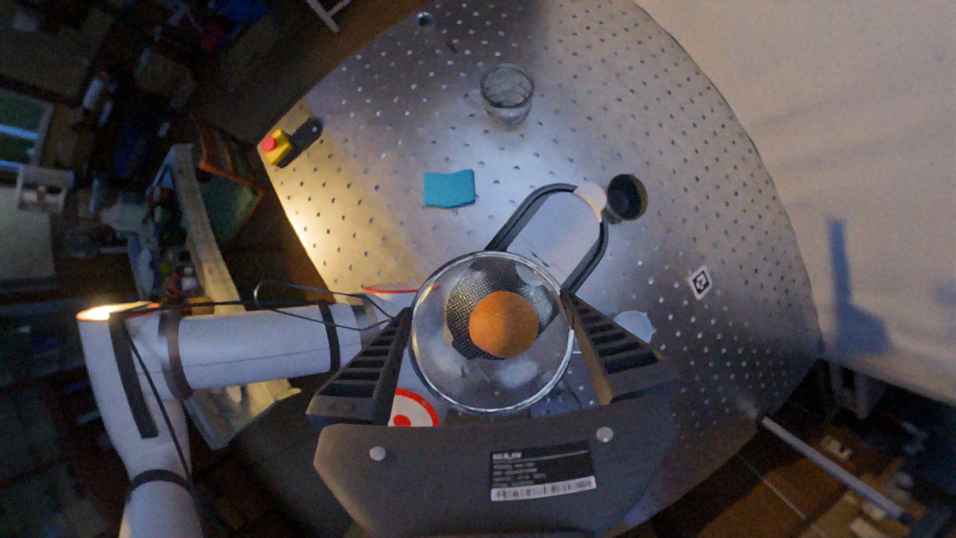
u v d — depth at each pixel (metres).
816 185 0.354
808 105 0.277
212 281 0.821
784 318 0.512
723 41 0.384
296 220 0.659
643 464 0.068
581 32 0.559
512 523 0.061
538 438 0.088
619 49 0.549
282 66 1.543
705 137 0.534
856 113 0.189
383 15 1.444
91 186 1.493
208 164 0.705
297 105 0.651
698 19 0.402
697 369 0.558
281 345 0.298
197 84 1.677
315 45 1.507
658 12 0.491
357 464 0.084
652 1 0.477
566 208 0.334
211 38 1.484
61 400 0.702
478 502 0.069
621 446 0.077
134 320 0.171
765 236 0.518
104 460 0.789
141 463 0.132
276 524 1.592
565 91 0.574
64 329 1.517
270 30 1.560
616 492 0.063
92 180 1.470
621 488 0.063
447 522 0.064
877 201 0.209
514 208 0.599
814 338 0.488
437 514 0.067
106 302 2.128
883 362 0.255
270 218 1.573
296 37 1.527
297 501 1.695
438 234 0.619
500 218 0.603
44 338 1.194
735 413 0.540
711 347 0.552
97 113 1.063
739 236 0.532
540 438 0.088
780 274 0.512
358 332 0.367
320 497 1.651
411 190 0.622
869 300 0.281
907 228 0.164
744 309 0.536
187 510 0.122
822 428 0.578
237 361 0.258
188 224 0.824
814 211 0.392
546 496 0.067
